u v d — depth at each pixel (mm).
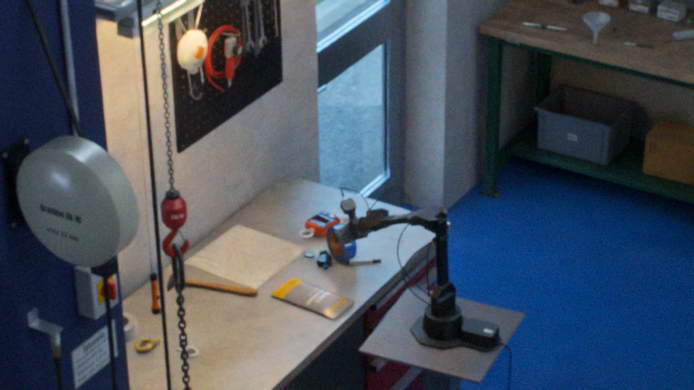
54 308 4900
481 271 7816
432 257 6400
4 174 4547
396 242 6316
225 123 6373
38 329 4798
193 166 6263
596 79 8558
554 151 8377
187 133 6147
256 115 6547
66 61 4632
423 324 5855
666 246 7981
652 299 7606
